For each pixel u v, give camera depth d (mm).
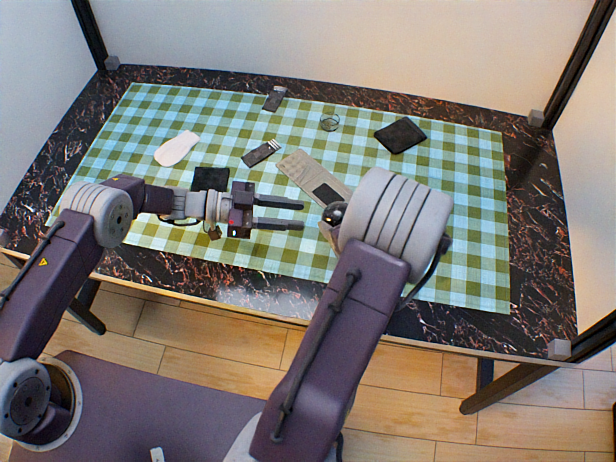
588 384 1534
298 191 1107
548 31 1008
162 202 772
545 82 1142
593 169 944
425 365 1609
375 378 1587
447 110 1268
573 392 1522
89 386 578
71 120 1272
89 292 1532
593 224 912
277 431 371
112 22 1268
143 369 1602
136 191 682
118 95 1326
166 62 1384
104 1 1200
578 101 1060
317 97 1296
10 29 960
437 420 1497
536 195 1101
